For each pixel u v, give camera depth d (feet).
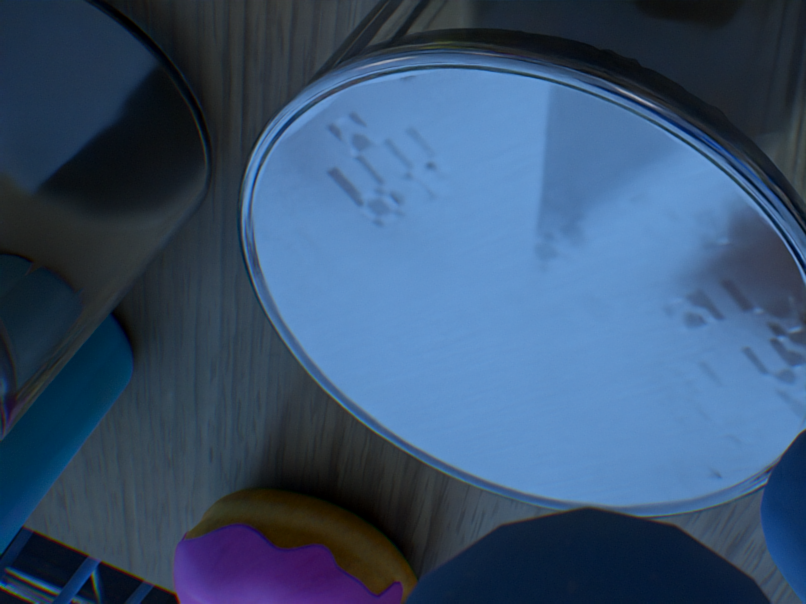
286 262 0.555
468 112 0.464
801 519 0.320
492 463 0.601
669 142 0.442
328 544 1.194
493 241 0.503
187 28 0.917
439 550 1.269
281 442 1.235
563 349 0.531
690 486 0.563
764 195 0.441
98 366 1.147
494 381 0.561
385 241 0.524
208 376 1.202
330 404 1.165
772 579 1.117
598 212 0.475
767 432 0.523
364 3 0.848
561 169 0.467
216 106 0.959
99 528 1.497
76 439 1.126
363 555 1.207
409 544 1.280
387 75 0.465
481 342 0.546
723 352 0.501
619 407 0.544
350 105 0.481
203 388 1.219
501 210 0.491
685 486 0.564
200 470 1.324
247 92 0.939
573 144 0.457
